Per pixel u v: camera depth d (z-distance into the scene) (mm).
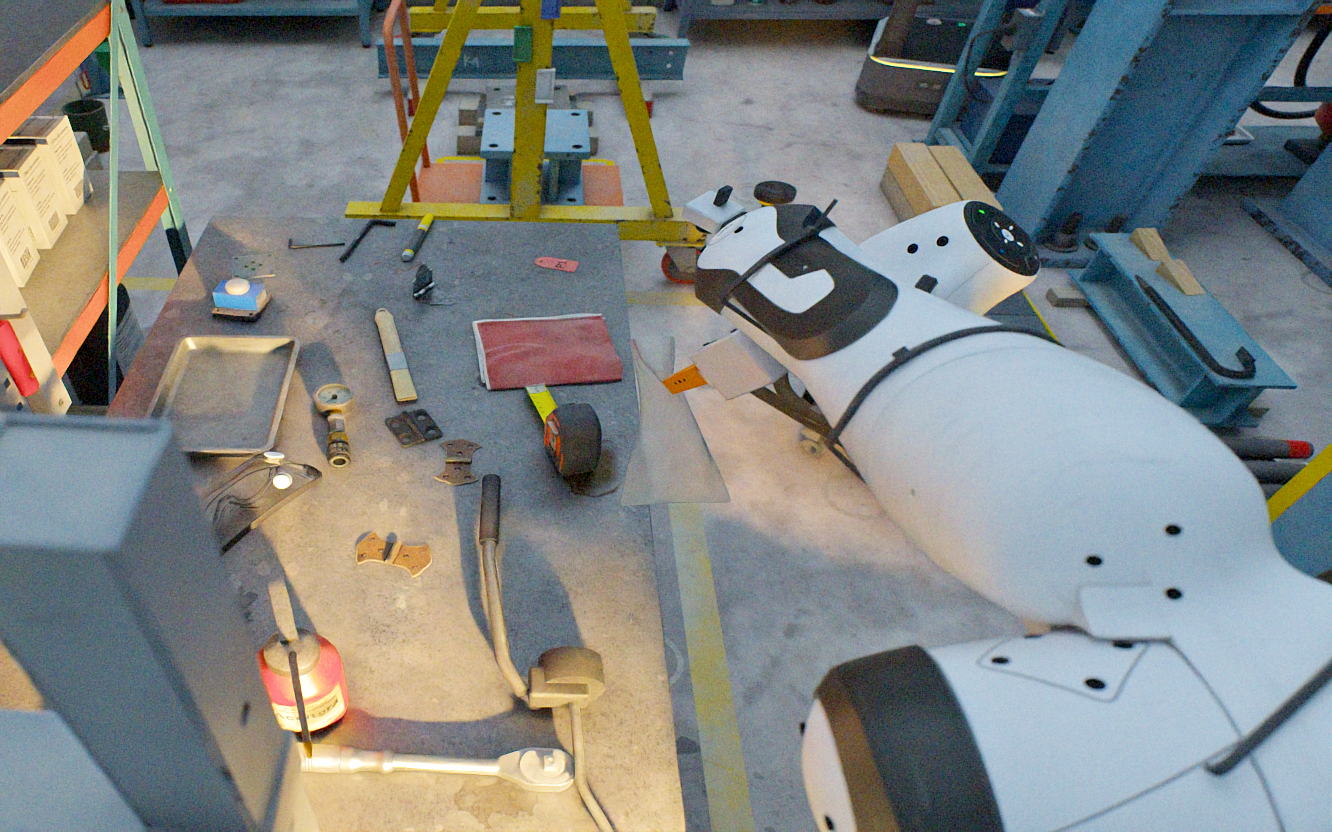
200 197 3337
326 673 840
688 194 3239
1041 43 2775
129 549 165
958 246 611
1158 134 2667
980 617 1893
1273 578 297
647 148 2481
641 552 1043
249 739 256
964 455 338
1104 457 303
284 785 292
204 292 1465
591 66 3808
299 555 1056
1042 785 271
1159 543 296
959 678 304
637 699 906
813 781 318
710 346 800
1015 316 2572
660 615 979
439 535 1072
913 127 3573
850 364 445
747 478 2207
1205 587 296
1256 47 2407
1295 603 291
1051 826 268
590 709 899
